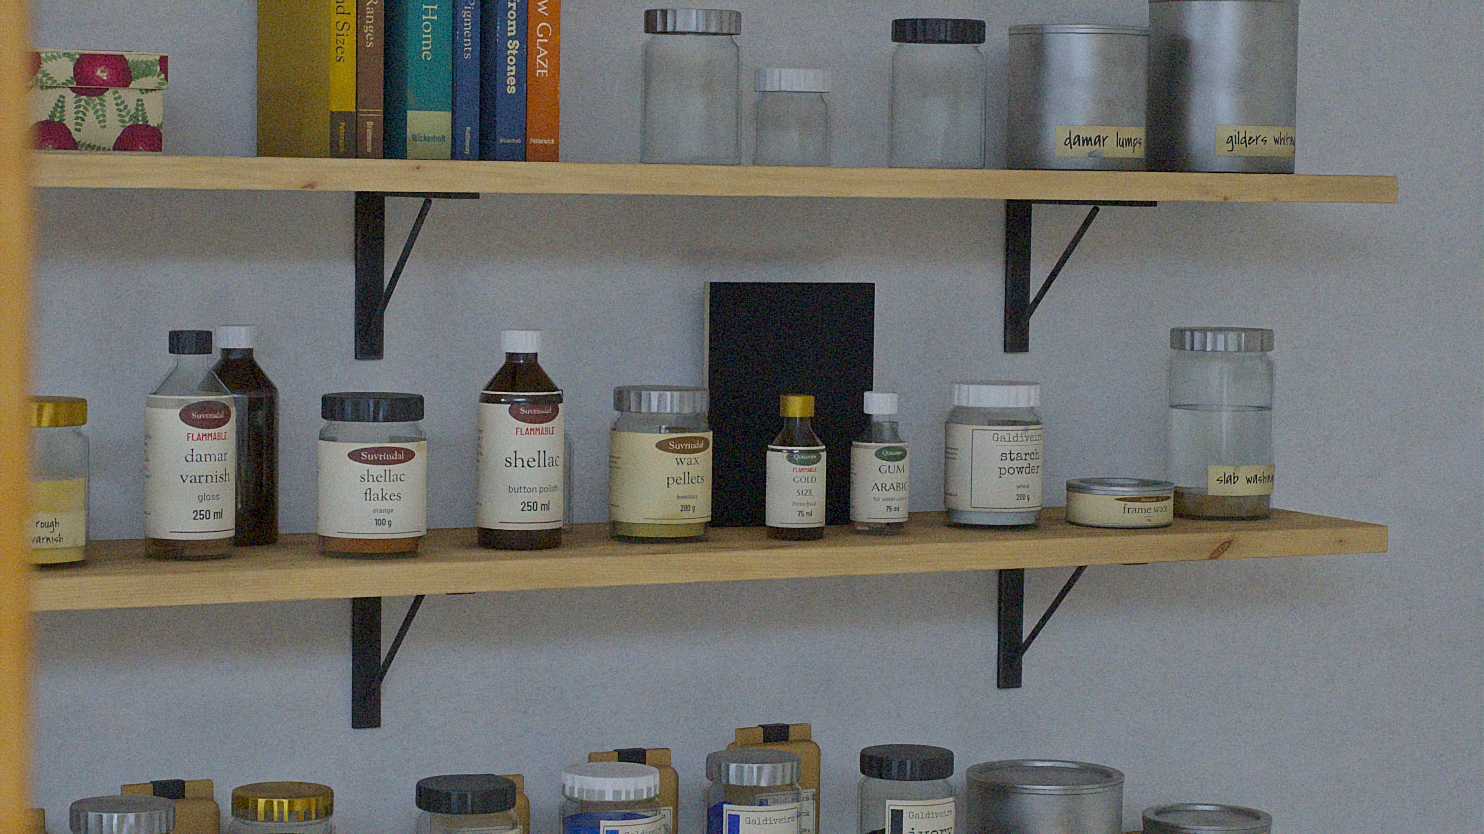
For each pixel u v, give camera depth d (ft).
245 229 8.501
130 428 8.407
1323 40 9.912
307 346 8.594
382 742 8.759
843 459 8.990
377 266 8.634
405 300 8.703
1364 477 10.085
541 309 8.872
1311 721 10.059
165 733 8.501
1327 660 10.071
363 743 8.736
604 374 8.965
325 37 7.941
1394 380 10.110
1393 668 10.180
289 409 8.585
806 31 9.162
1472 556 10.284
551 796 8.982
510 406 8.248
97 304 8.347
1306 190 9.027
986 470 8.890
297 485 8.609
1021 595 9.550
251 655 8.586
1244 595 9.923
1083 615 9.680
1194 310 9.778
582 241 8.911
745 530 8.829
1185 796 9.876
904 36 8.730
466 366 8.789
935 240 9.382
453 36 8.070
